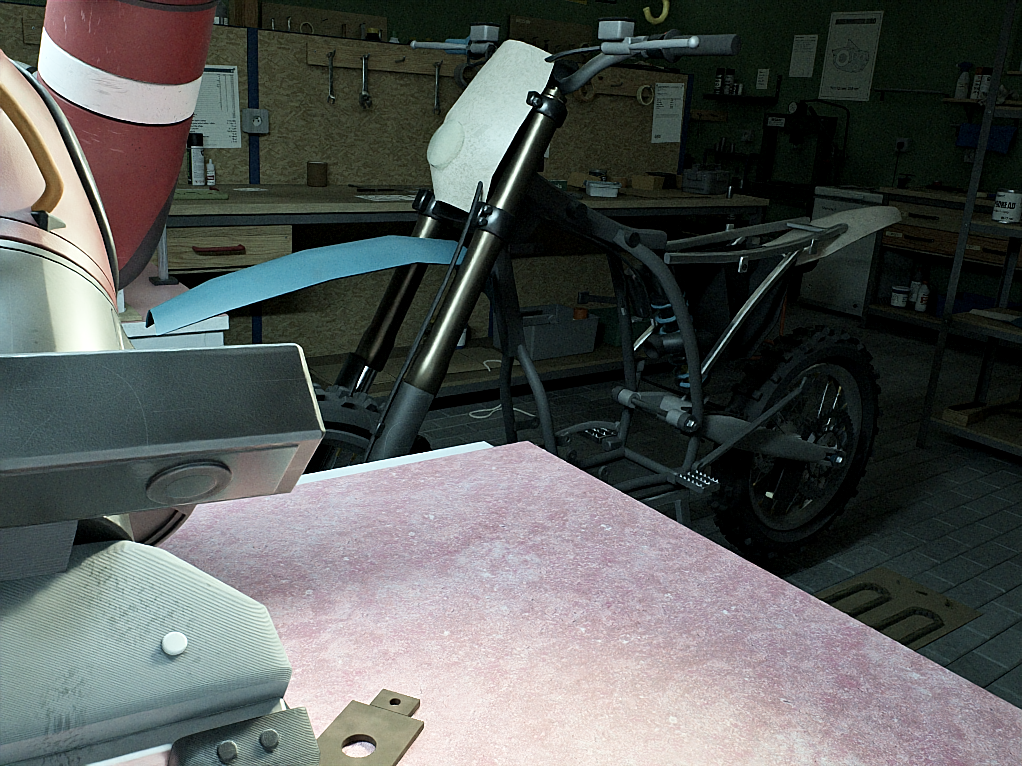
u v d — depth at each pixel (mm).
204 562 887
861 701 744
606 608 855
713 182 4518
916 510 3200
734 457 2339
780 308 2209
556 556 947
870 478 3463
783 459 2402
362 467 1144
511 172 1602
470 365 3954
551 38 7413
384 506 1033
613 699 724
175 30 620
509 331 1808
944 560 2848
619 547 976
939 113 6119
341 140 3787
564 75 1652
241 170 3575
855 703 741
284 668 225
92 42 608
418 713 692
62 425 181
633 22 1530
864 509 3180
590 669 761
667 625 834
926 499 3302
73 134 324
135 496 200
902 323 6252
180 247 2940
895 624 2449
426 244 1625
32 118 299
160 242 2355
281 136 3633
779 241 2294
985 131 3460
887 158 6452
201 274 3593
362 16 6424
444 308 1606
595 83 4462
